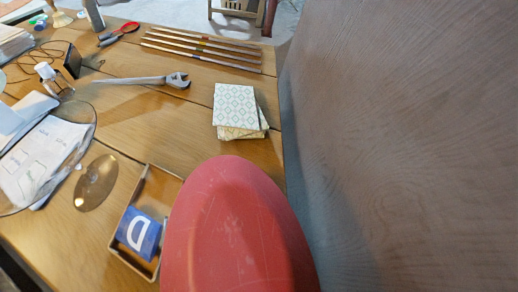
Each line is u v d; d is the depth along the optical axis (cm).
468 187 9.6
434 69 12.1
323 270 21.3
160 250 22.7
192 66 51.2
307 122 32.0
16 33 58.9
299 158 33.4
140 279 21.0
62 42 64.8
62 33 70.3
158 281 20.9
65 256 22.8
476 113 9.6
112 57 56.3
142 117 38.5
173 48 58.8
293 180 34.9
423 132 12.2
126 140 34.6
